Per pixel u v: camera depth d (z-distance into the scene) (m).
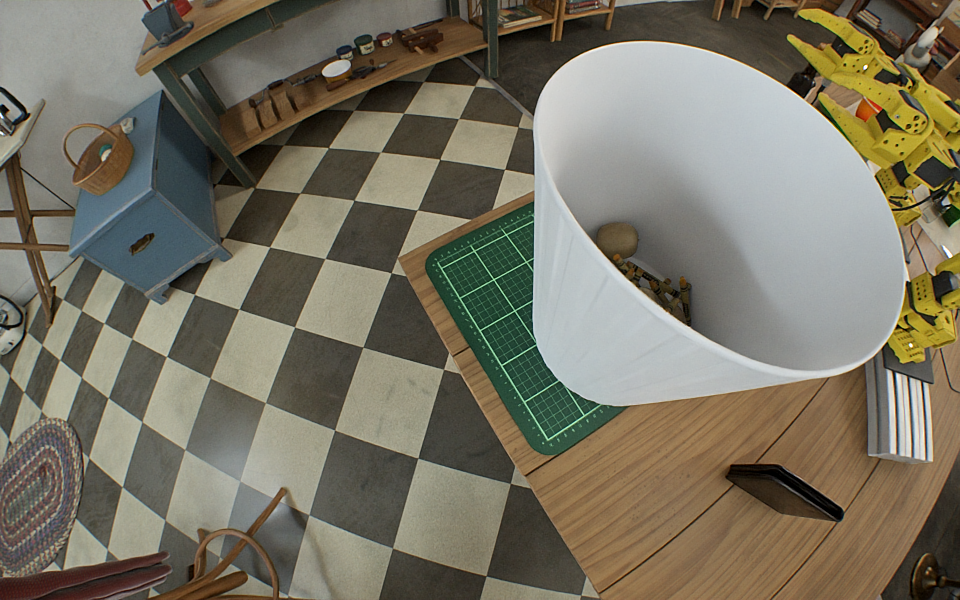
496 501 1.019
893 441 0.304
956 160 0.163
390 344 1.222
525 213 0.490
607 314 0.171
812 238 0.225
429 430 1.109
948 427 0.329
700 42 2.022
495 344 0.420
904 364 0.336
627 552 0.327
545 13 1.840
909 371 0.331
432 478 1.051
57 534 0.888
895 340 0.335
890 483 0.316
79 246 0.852
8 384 1.169
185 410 1.136
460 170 1.514
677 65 0.227
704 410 0.381
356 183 1.512
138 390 1.166
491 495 1.027
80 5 0.710
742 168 0.270
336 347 1.223
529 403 0.392
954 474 0.857
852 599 0.264
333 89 1.456
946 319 0.289
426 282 0.456
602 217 0.394
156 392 1.163
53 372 1.199
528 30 2.019
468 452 1.080
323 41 1.541
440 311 0.440
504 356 0.414
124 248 1.006
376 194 1.480
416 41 1.547
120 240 0.972
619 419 0.384
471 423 1.114
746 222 0.294
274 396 1.158
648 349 0.166
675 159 0.307
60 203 1.226
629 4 2.216
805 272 0.231
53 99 0.884
